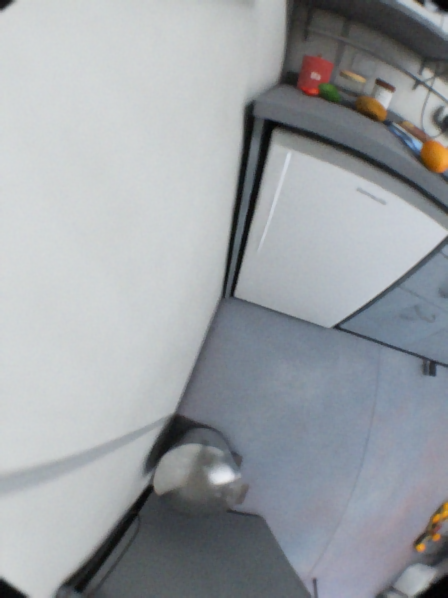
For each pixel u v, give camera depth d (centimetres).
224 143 29.5
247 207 57.9
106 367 18.5
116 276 16.3
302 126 29.8
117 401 22.7
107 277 15.1
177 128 15.7
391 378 92.4
